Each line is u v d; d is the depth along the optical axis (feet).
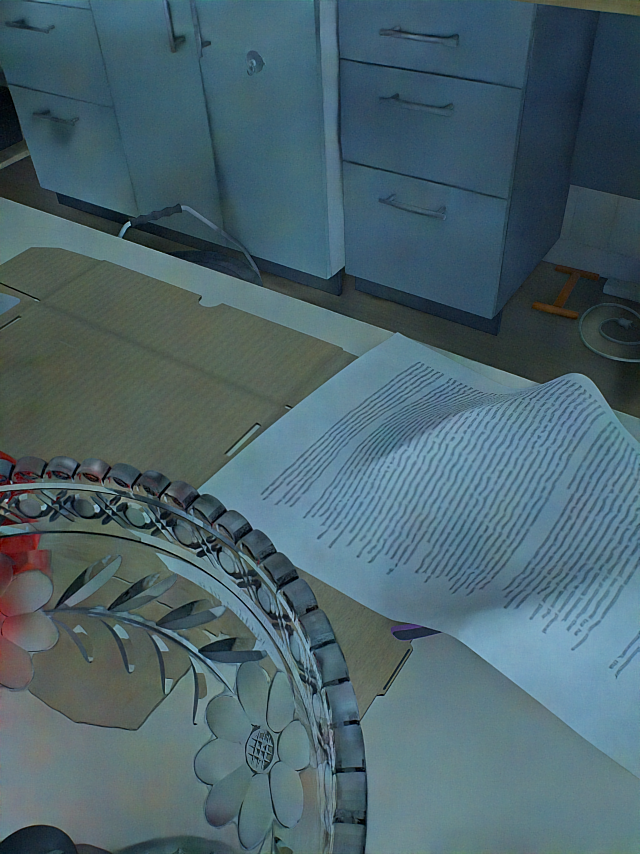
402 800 1.030
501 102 4.672
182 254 4.674
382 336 1.807
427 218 5.531
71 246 2.206
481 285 5.623
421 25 4.660
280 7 4.963
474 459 1.362
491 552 1.250
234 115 5.769
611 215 6.219
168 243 7.409
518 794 1.028
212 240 6.829
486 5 4.362
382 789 1.043
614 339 5.906
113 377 1.729
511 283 5.850
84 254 2.167
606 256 6.455
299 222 6.072
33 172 8.816
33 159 7.661
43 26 6.371
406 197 5.523
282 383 1.682
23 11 6.397
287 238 6.262
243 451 1.529
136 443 1.564
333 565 1.311
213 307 1.917
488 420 1.393
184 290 1.982
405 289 6.079
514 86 4.563
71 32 6.223
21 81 6.998
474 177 5.102
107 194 7.308
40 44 6.532
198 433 1.577
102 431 1.596
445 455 1.374
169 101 6.070
